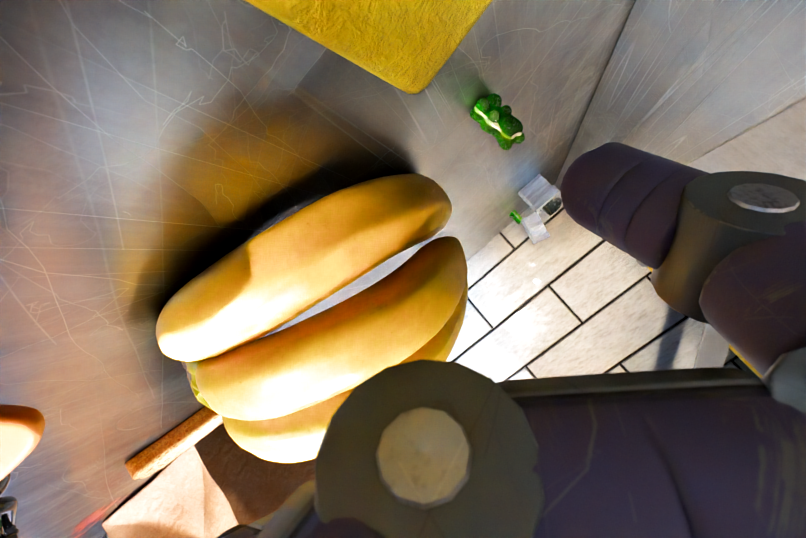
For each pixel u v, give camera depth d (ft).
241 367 0.418
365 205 0.444
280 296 0.400
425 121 0.516
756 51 0.564
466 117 0.600
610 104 1.041
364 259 0.447
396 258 1.074
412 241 0.534
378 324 0.441
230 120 0.293
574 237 2.455
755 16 0.525
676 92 0.780
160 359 0.555
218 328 0.394
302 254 0.401
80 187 0.254
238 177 0.352
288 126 0.342
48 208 0.251
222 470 1.210
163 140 0.267
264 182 0.385
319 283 0.419
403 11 0.178
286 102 0.317
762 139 0.772
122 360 0.481
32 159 0.220
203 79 0.251
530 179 1.581
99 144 0.239
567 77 0.789
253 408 0.423
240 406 0.424
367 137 0.449
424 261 0.534
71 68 0.197
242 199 0.382
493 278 2.635
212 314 0.389
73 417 0.517
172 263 0.389
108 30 0.195
